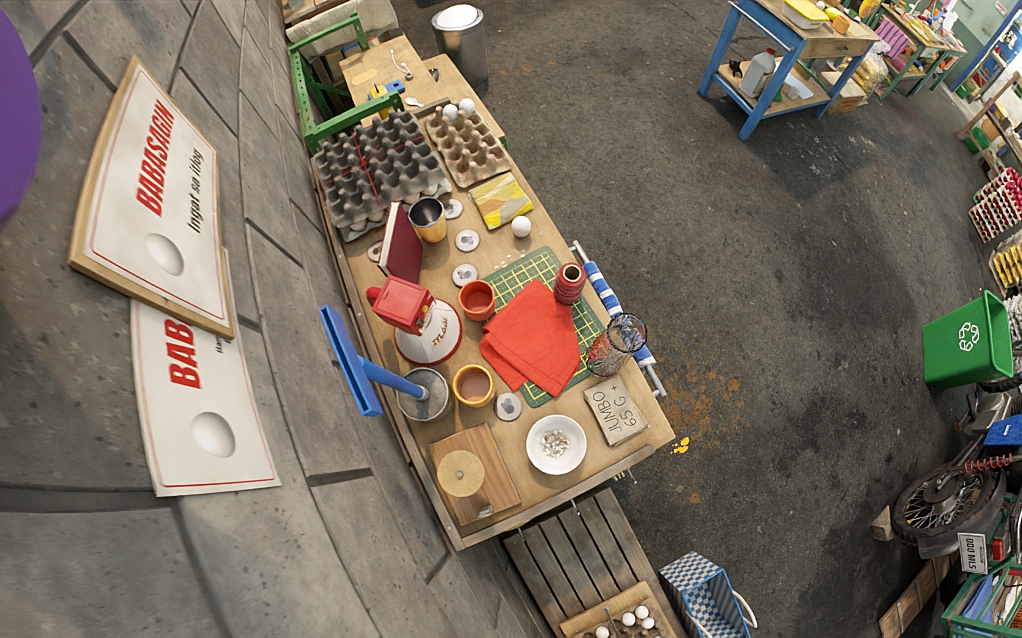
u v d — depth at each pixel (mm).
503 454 751
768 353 1414
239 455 284
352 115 1001
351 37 1351
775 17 1093
